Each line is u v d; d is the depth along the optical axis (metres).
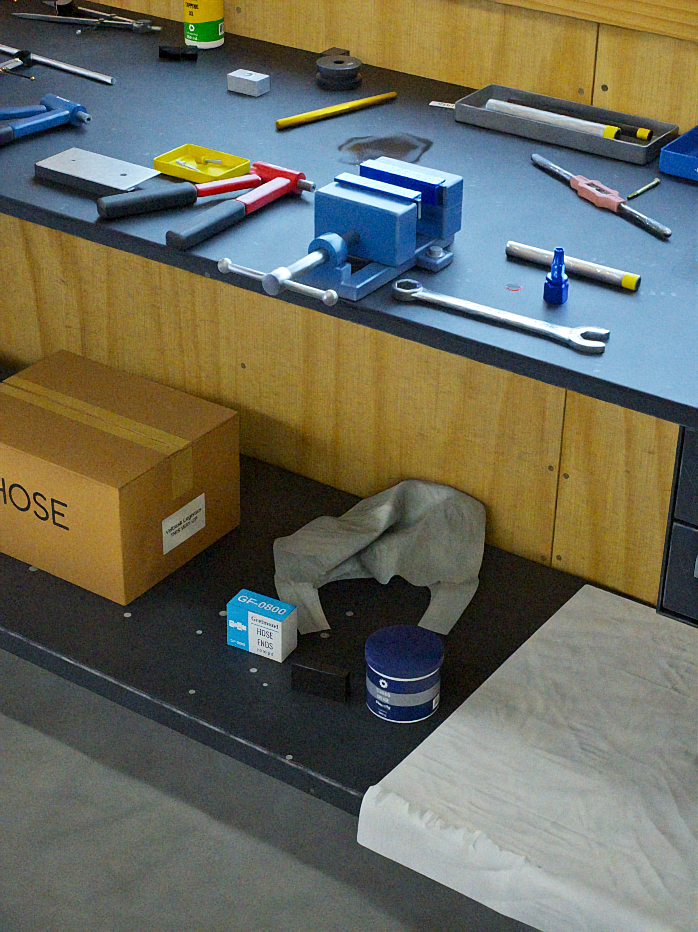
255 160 2.221
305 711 2.392
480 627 2.566
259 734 2.349
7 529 2.681
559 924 2.122
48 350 3.243
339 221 1.912
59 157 2.169
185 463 2.615
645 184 2.172
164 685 2.436
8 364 3.325
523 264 1.959
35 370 2.801
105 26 2.699
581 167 2.218
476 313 1.837
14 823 2.515
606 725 2.376
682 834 2.194
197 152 2.220
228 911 2.373
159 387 2.759
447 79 2.511
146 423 2.660
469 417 2.743
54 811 2.538
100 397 2.728
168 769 2.621
